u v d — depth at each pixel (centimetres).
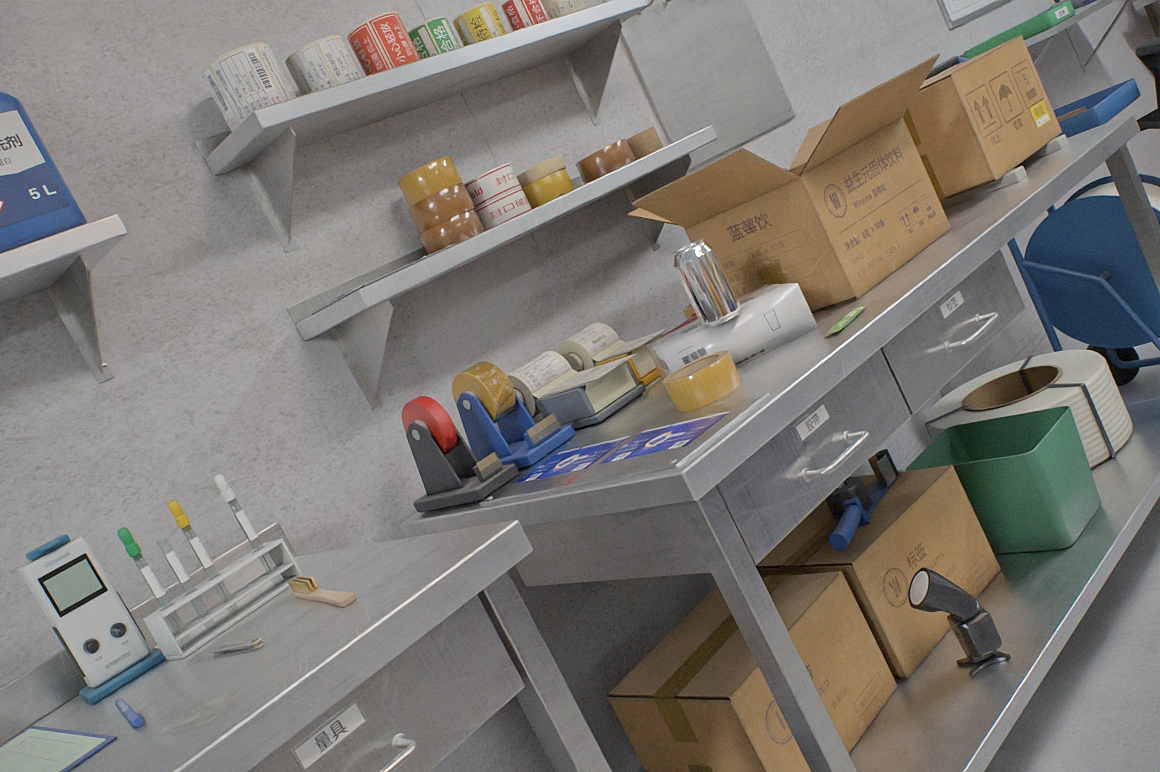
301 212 175.4
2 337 144.1
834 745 130.8
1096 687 183.4
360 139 185.1
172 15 168.1
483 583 109.3
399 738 103.4
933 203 186.7
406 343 182.9
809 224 167.4
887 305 153.4
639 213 191.8
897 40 301.5
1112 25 362.7
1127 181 218.6
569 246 210.6
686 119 237.8
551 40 193.6
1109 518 193.8
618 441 149.3
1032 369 237.5
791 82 266.8
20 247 130.7
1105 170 370.1
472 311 192.8
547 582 161.1
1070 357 233.1
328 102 159.2
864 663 169.5
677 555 137.7
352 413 174.0
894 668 175.5
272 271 170.1
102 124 158.0
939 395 281.1
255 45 159.7
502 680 112.1
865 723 166.6
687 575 213.3
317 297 173.8
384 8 193.7
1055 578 182.9
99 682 128.0
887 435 150.5
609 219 218.8
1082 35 380.0
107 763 99.2
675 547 137.3
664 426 144.5
